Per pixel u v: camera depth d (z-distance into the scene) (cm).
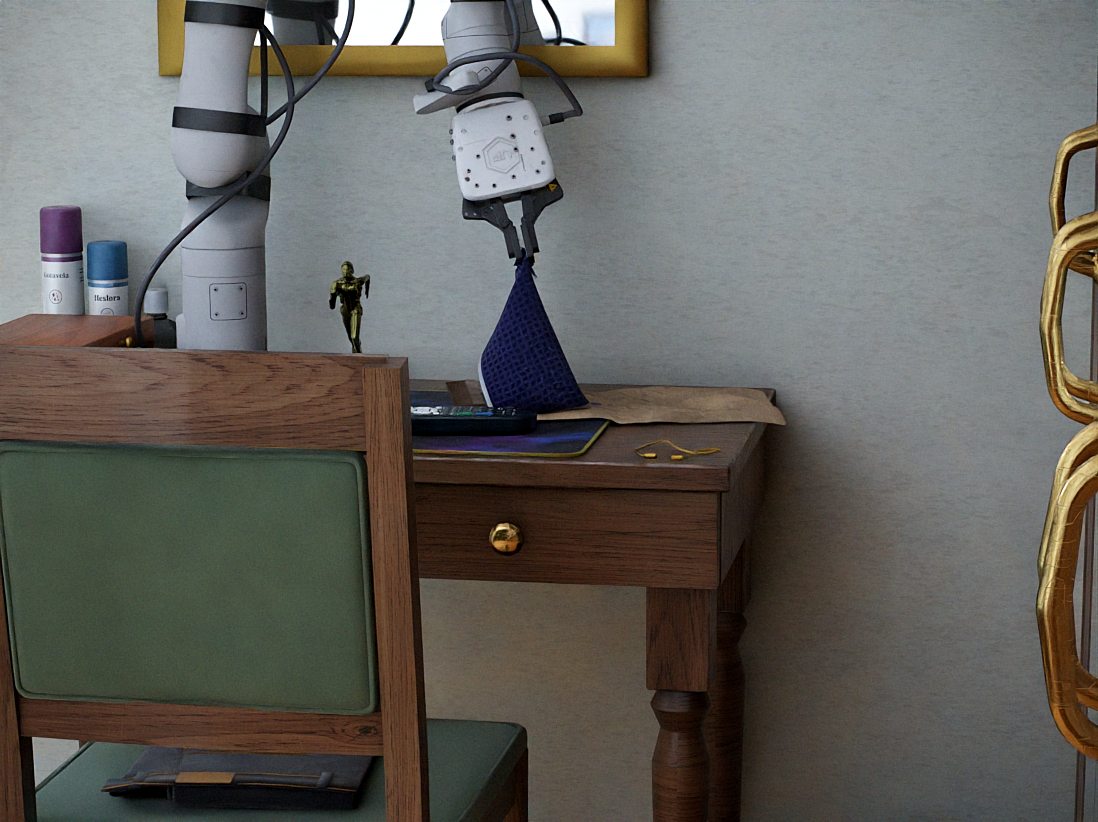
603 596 323.8
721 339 315.8
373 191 319.9
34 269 329.0
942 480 314.2
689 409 300.5
